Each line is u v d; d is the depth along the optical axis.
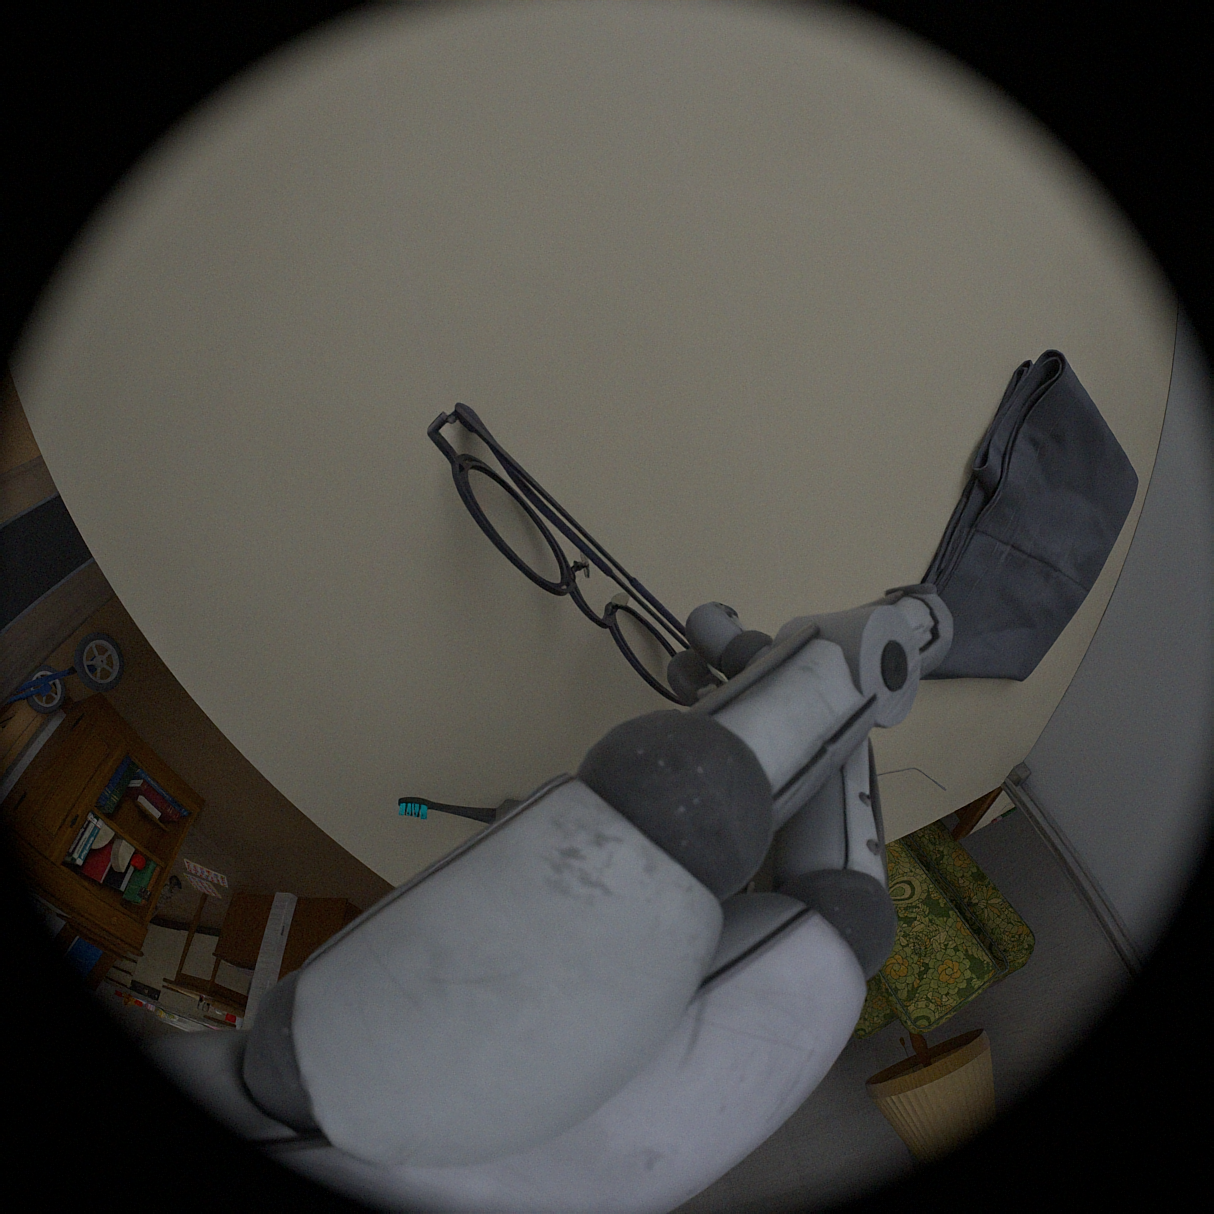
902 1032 1.332
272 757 0.201
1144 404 0.143
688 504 0.155
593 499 0.150
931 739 0.276
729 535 0.164
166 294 0.084
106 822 0.920
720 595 0.179
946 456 0.155
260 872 1.823
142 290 0.080
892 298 0.119
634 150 0.090
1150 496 0.178
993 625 0.205
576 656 0.186
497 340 0.118
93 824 0.869
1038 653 0.227
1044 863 0.674
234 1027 1.725
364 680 0.179
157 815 1.225
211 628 0.154
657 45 0.069
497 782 0.227
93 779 0.912
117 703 1.097
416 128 0.078
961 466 0.158
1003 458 0.150
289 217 0.084
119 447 0.106
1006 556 0.176
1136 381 0.135
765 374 0.133
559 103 0.080
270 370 0.109
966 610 0.194
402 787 0.223
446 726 0.200
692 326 0.122
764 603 0.184
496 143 0.085
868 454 0.152
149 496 0.119
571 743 0.216
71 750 0.854
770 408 0.139
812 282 0.116
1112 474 0.153
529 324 0.117
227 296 0.092
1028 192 0.089
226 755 1.289
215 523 0.131
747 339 0.126
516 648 0.180
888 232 0.105
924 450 0.153
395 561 0.152
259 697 0.178
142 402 0.101
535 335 0.119
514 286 0.110
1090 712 0.265
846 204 0.101
